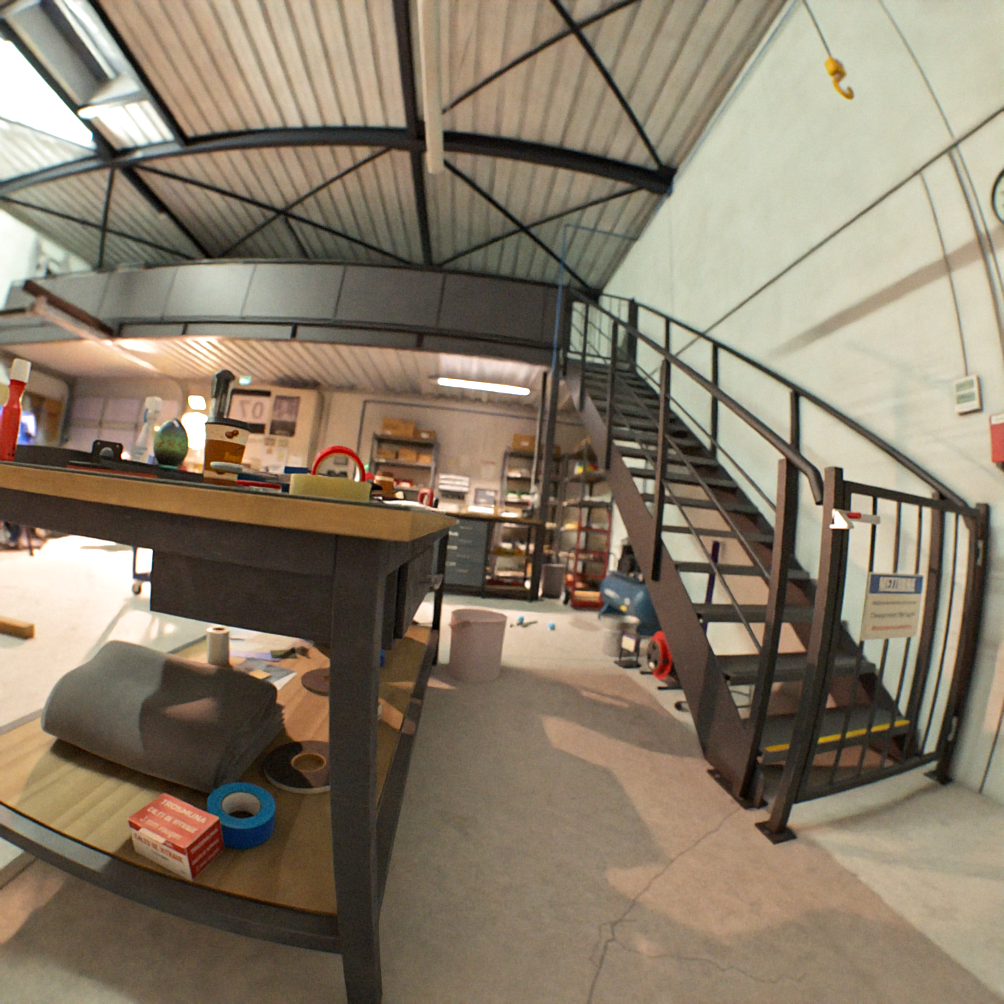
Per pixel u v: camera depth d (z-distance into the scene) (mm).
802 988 439
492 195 4816
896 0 961
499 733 1560
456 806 1064
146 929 425
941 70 921
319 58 2675
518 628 3372
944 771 1027
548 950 597
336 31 2411
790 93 1979
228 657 1304
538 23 2429
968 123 903
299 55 2604
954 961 369
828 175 1811
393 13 2300
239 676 893
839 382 1897
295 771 779
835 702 1646
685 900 723
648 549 2212
